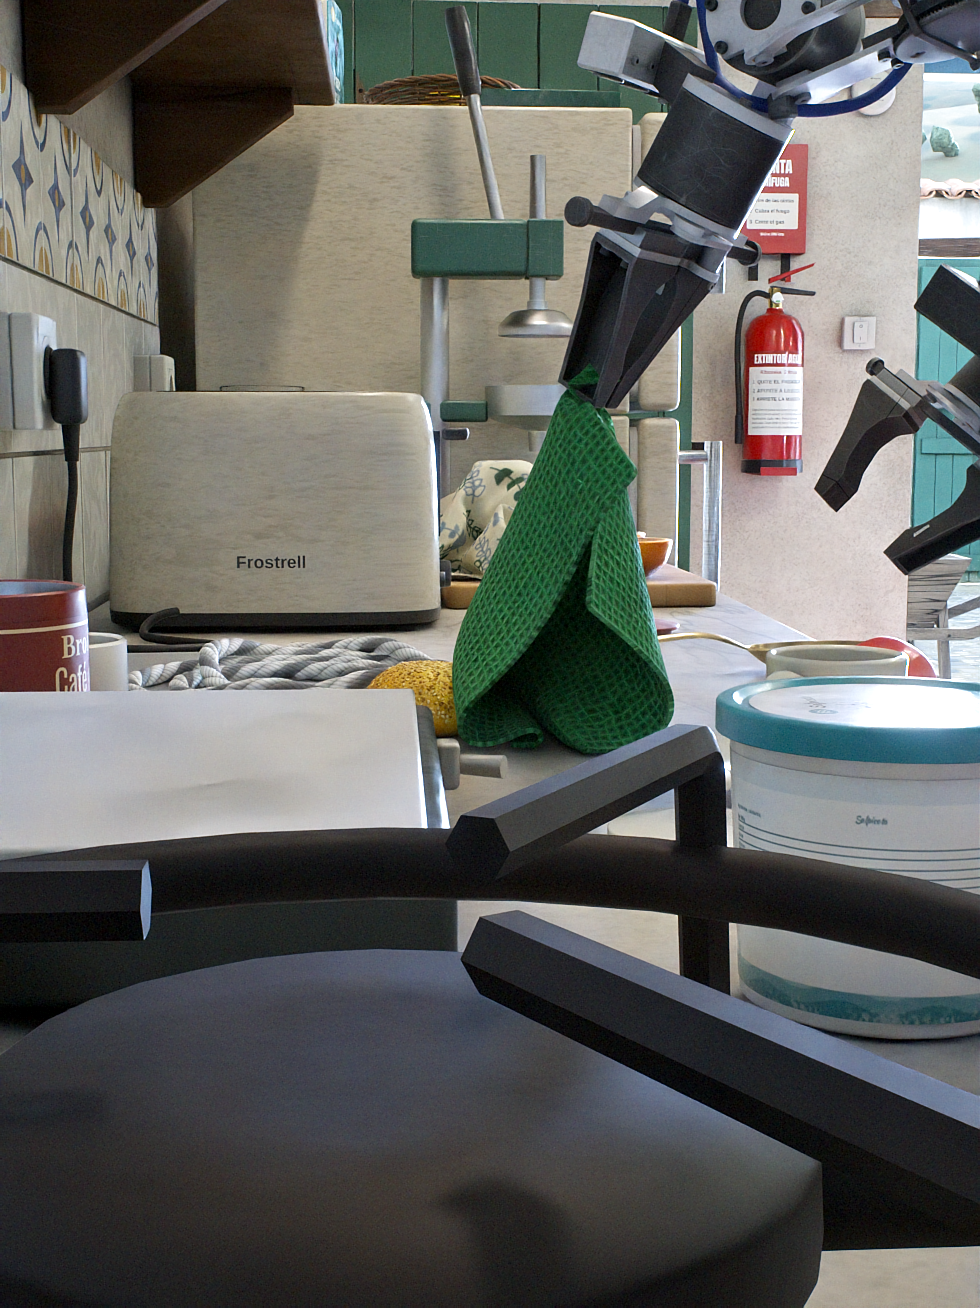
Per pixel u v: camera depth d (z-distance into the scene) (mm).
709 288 868
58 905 205
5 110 1259
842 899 295
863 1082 141
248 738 632
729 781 667
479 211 2129
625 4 4220
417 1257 168
